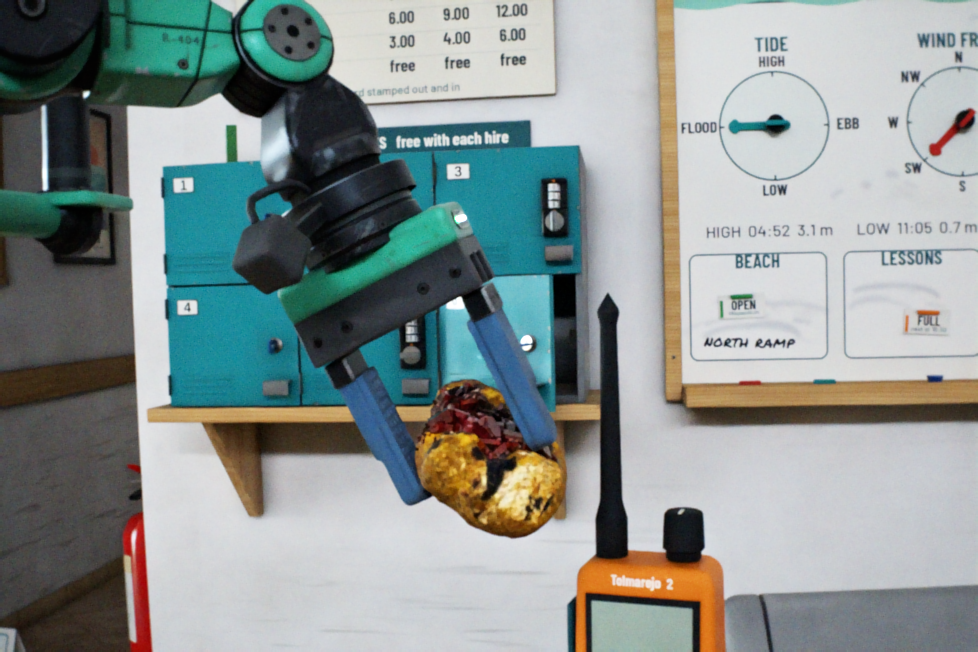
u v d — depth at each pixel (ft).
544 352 5.017
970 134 5.775
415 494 1.376
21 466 11.830
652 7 6.050
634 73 6.090
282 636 6.619
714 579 1.332
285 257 1.124
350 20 6.266
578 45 6.126
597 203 6.169
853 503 6.064
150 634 7.345
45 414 12.381
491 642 6.427
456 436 1.313
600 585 1.367
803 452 6.088
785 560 6.141
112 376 13.990
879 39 5.814
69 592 12.763
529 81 6.138
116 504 14.130
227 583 6.649
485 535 6.389
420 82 6.229
